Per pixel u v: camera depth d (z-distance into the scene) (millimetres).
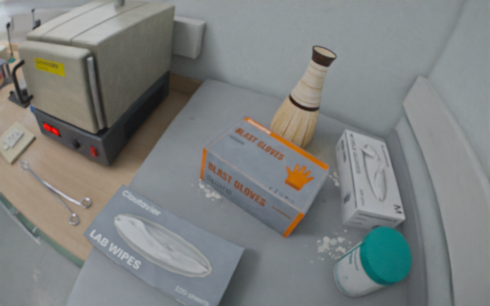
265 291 355
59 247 636
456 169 353
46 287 773
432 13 456
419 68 576
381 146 596
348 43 592
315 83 467
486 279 192
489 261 202
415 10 470
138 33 438
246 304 333
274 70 700
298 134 528
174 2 598
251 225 436
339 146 618
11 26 609
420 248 413
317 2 536
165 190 440
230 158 414
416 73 589
